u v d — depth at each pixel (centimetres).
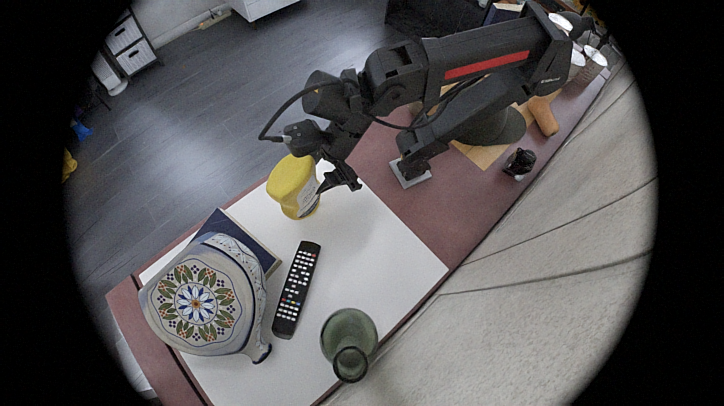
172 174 145.0
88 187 138.8
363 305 52.1
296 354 47.8
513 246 37.8
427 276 54.9
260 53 188.5
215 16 203.5
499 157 68.1
